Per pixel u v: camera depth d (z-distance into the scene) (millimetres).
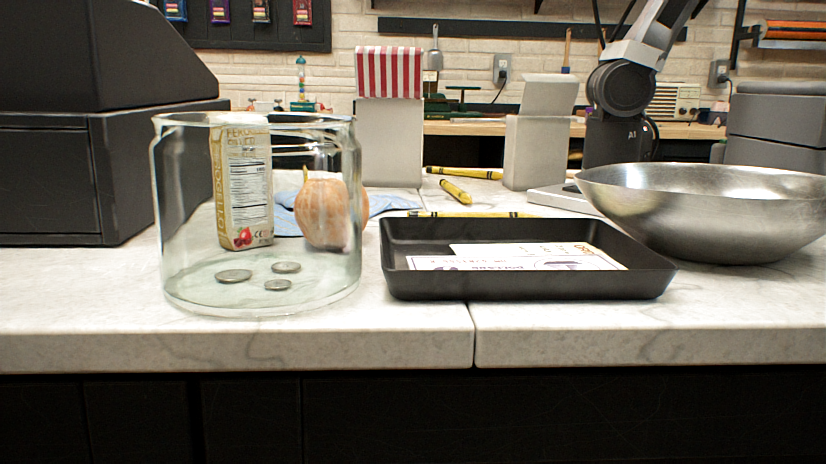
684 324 354
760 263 468
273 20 2268
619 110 631
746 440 414
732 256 456
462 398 388
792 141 593
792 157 592
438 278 366
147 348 332
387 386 382
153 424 377
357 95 749
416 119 756
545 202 682
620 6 2371
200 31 2260
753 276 444
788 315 369
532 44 2381
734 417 408
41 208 463
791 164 594
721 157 730
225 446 385
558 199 668
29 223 465
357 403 384
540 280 372
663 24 619
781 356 363
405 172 774
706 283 426
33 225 466
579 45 2397
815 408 411
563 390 392
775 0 2404
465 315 357
